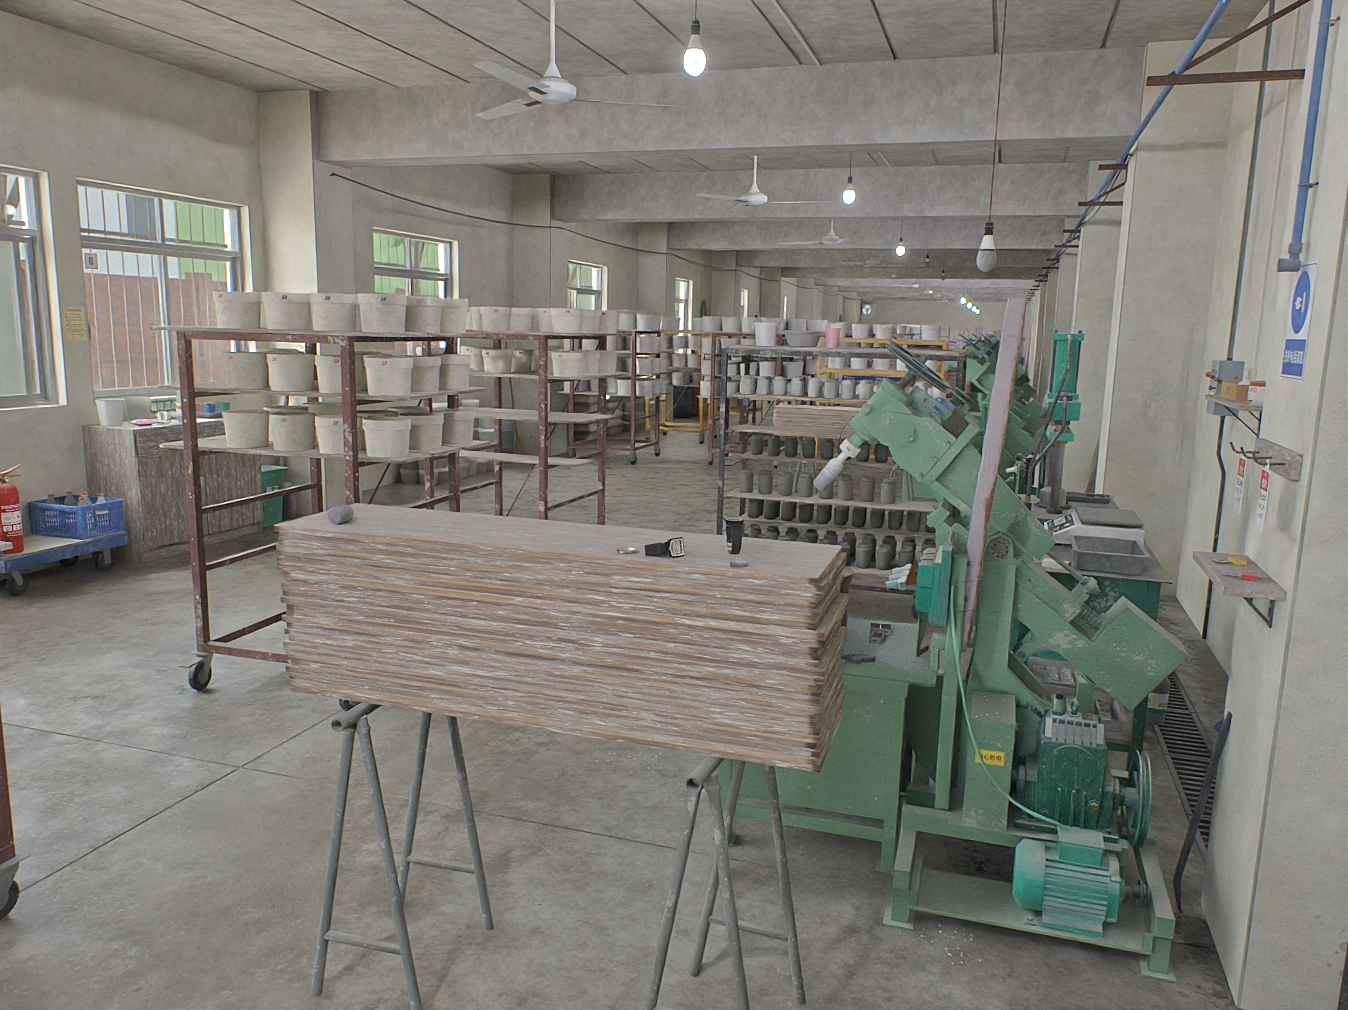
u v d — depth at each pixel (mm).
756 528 6073
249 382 4110
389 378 3907
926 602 2753
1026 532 2984
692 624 1960
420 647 2164
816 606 1883
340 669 2243
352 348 3841
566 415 5962
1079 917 2566
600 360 6096
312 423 4125
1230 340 4988
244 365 4088
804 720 1921
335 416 4126
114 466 6330
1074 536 3681
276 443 4101
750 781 3048
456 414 4407
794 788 3008
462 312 4381
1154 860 2729
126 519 6371
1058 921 2570
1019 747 2946
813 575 1882
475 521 2312
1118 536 3748
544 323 5912
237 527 7199
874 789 2931
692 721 1996
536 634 2071
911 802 3006
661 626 1983
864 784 2938
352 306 3982
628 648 2011
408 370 3959
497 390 6609
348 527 2213
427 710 2182
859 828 2966
